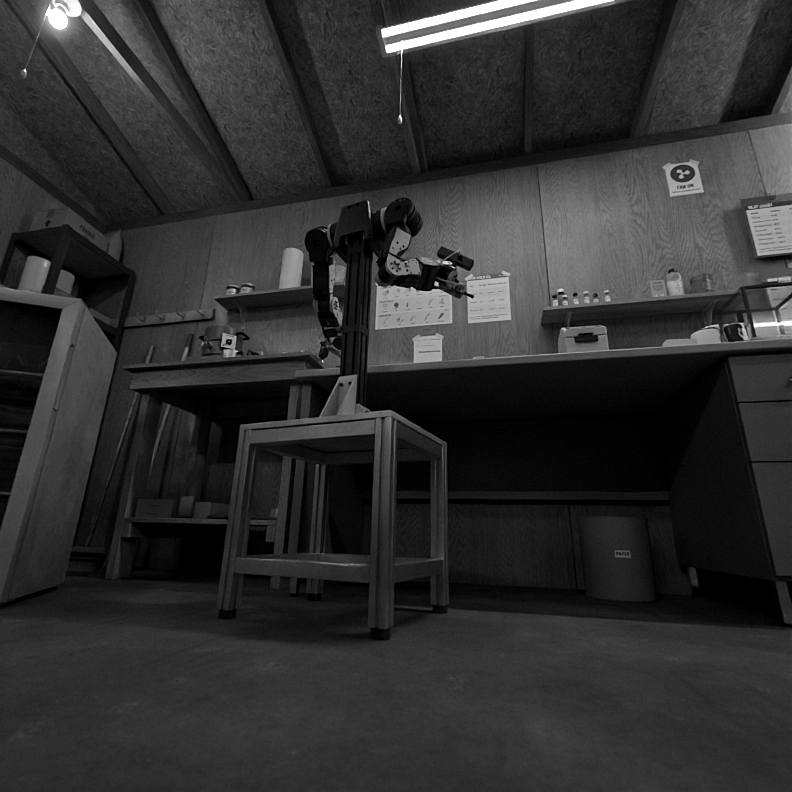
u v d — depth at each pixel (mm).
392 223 1377
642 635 987
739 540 1294
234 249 2873
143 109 2654
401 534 2081
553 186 2457
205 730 468
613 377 1522
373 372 1539
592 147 2474
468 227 2506
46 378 1257
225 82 2492
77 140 2852
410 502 2116
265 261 2781
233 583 1068
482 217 2504
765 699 603
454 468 2071
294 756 419
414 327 2394
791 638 995
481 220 2500
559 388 1648
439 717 516
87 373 1470
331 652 783
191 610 1151
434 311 2394
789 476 1183
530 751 440
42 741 435
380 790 367
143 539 2391
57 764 394
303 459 1403
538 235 2387
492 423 2093
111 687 586
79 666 670
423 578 2000
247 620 1042
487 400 1816
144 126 2739
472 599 1478
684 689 635
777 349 1270
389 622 904
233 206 2993
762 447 1218
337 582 1877
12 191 2625
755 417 1244
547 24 2153
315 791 363
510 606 1350
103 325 2720
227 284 2797
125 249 3115
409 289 2473
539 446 2011
